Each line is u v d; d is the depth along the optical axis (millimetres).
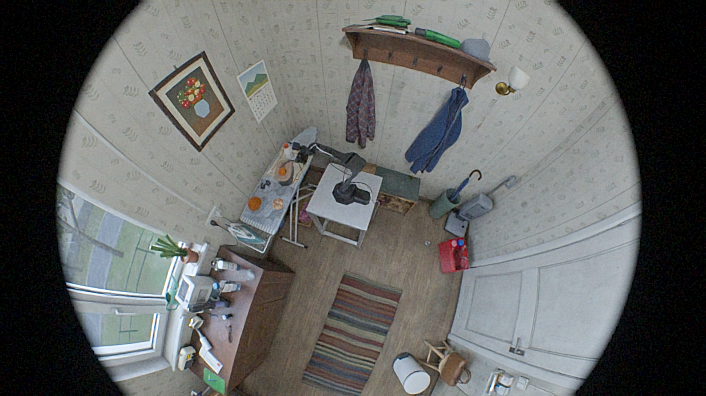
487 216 1579
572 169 521
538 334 479
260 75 893
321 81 1097
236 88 774
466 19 406
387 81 961
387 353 1404
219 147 847
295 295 1679
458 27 468
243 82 793
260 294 1044
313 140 1444
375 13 555
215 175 886
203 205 845
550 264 615
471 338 1087
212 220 907
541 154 812
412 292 1686
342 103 1252
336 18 624
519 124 758
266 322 1204
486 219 1586
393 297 1664
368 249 1899
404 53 729
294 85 1178
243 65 726
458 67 670
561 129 545
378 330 1516
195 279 728
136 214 404
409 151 1393
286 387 1189
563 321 347
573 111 386
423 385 918
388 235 1964
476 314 1208
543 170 823
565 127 510
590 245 329
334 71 994
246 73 775
